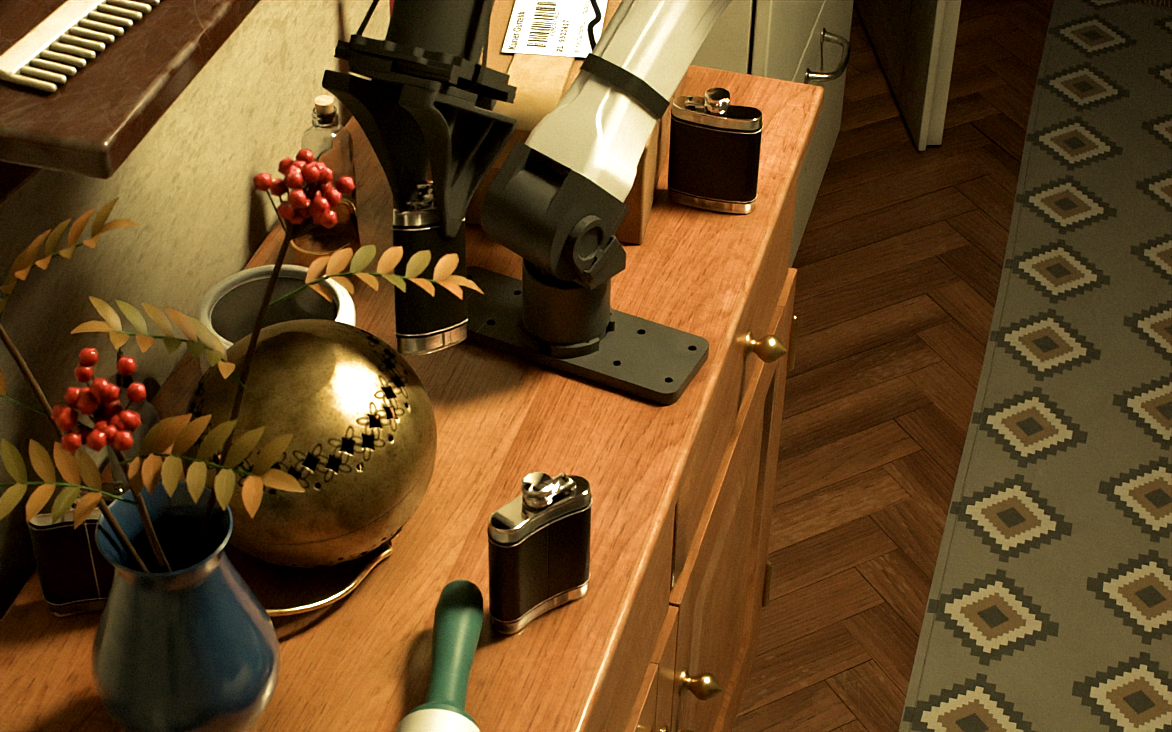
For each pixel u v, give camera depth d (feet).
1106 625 7.796
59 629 4.036
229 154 4.949
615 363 4.690
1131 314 9.349
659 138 5.153
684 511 4.876
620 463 4.463
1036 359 9.072
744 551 6.188
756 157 5.110
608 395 4.642
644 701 4.744
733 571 6.008
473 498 4.366
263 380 3.967
